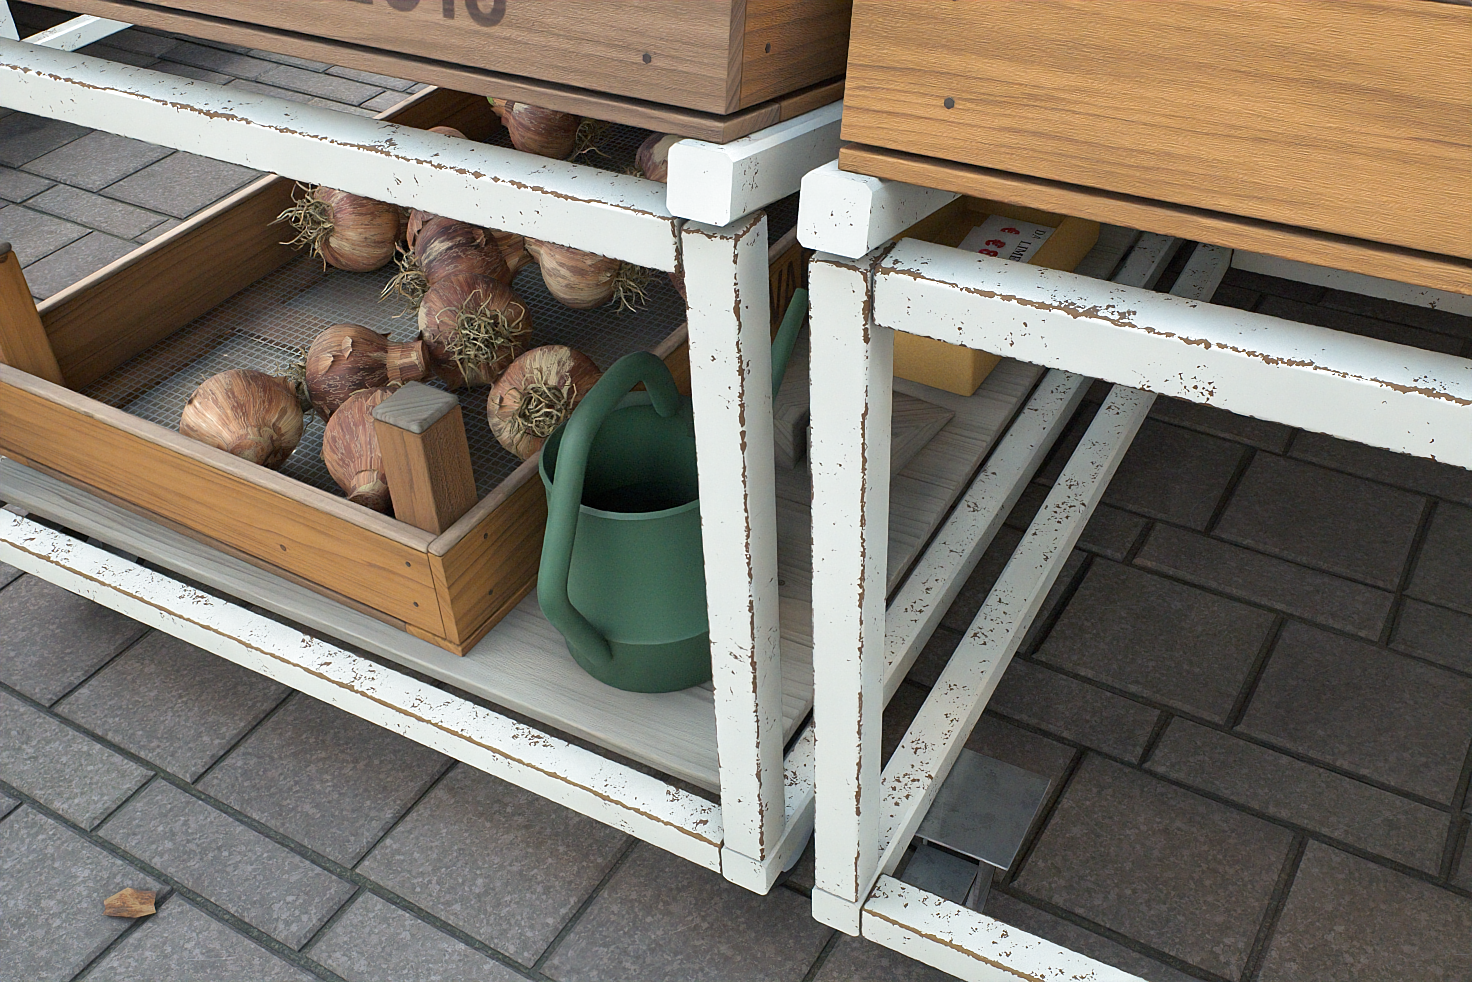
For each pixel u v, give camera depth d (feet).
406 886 3.435
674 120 1.977
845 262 1.935
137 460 3.544
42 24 8.048
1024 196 1.779
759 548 2.374
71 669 4.054
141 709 3.921
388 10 2.140
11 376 3.677
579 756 3.074
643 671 3.102
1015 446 3.853
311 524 3.279
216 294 4.424
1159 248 4.637
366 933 3.339
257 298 4.477
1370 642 3.957
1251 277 5.444
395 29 2.147
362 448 3.440
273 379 3.671
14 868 3.521
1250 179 1.647
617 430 3.202
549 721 3.128
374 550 3.199
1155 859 3.409
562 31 2.009
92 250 5.967
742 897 3.374
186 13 2.367
